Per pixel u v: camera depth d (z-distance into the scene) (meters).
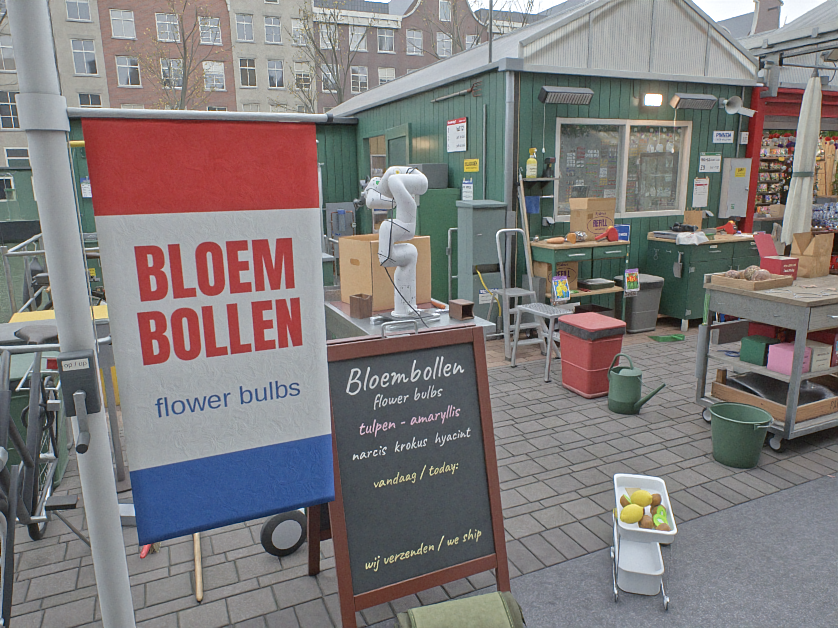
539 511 2.748
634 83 5.820
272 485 1.669
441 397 2.037
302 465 1.694
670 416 3.792
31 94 1.236
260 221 1.515
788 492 2.874
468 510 2.067
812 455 3.244
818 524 2.610
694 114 6.206
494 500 2.099
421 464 2.002
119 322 1.428
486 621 1.663
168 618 2.116
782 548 2.449
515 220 5.578
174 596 2.224
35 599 2.225
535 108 5.430
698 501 2.810
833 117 6.988
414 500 1.989
